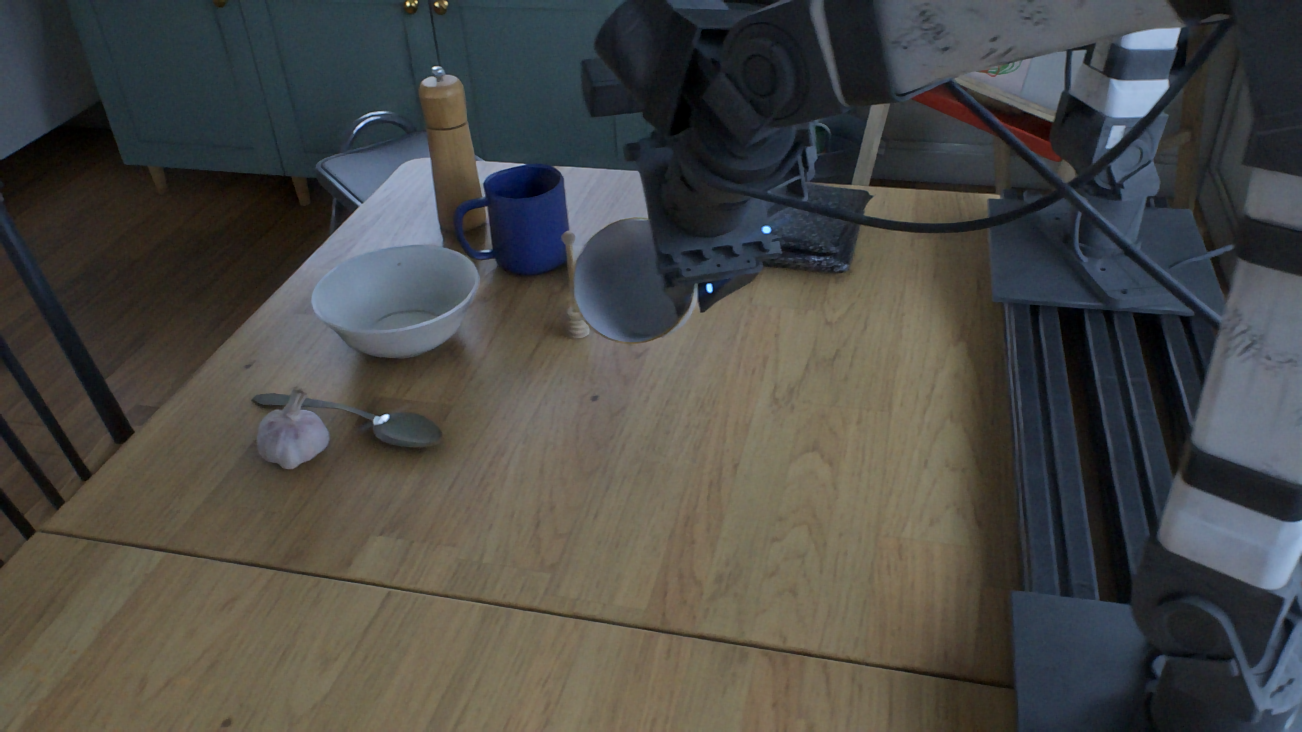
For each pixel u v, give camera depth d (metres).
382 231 1.233
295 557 0.812
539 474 0.876
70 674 0.731
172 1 2.678
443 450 0.907
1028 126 2.165
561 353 1.016
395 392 0.978
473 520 0.836
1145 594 0.532
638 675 0.708
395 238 1.217
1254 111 0.386
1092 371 0.899
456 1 2.488
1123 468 0.789
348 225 1.249
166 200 3.061
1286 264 0.417
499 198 1.084
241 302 2.587
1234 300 0.446
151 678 0.725
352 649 0.737
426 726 0.684
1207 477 0.487
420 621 0.755
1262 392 0.455
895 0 0.479
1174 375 0.885
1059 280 0.992
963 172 2.890
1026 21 0.447
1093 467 0.852
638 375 0.981
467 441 0.915
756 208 0.693
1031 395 0.864
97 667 0.735
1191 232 1.051
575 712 0.687
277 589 0.786
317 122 2.779
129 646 0.749
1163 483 0.774
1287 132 0.382
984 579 0.762
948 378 0.955
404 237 1.218
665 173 0.689
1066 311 1.033
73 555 0.825
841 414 0.921
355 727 0.686
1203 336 0.919
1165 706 0.571
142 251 2.819
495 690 0.704
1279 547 0.478
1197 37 2.034
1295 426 0.453
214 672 0.727
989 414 0.912
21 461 1.258
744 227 0.689
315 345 1.047
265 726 0.690
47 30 3.202
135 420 2.221
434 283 1.071
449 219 1.213
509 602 0.766
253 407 0.969
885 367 0.973
